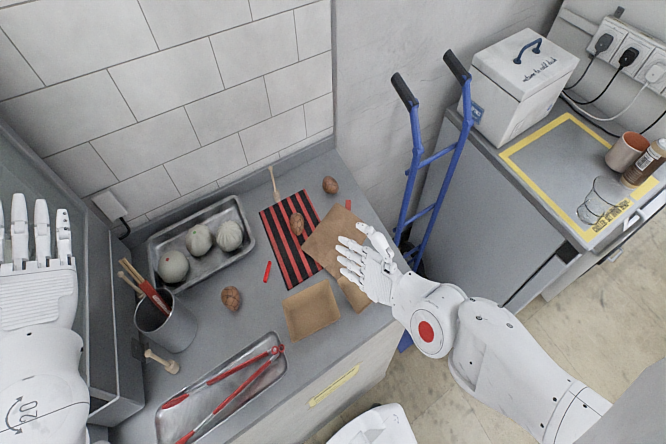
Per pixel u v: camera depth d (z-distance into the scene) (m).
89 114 0.552
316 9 0.658
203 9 0.546
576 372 1.441
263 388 0.600
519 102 0.893
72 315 0.328
